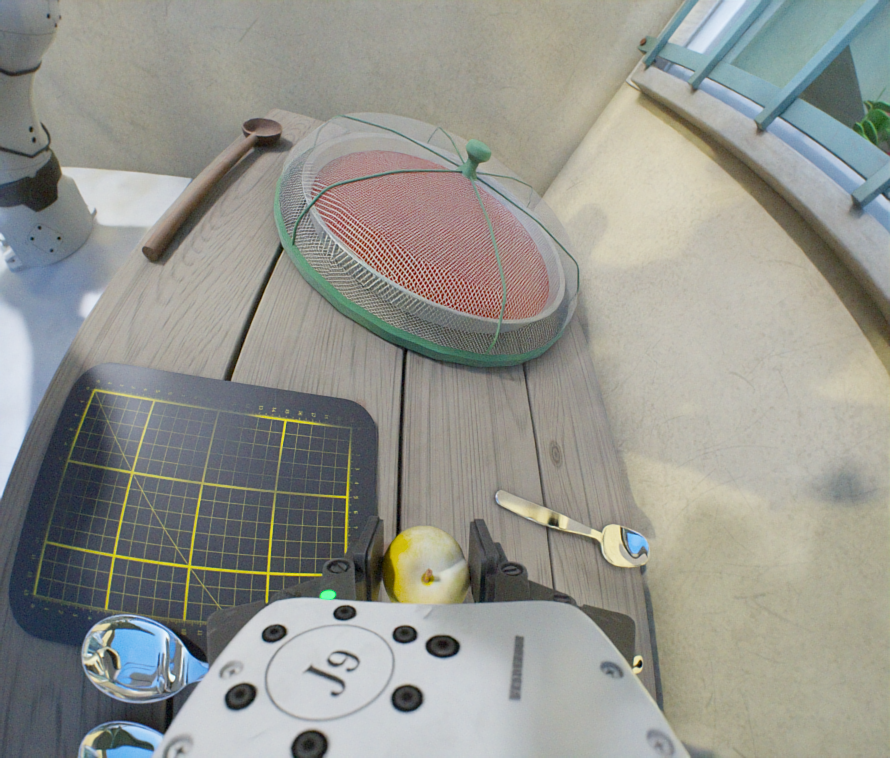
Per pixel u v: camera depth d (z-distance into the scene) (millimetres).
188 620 123
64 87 257
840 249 146
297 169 332
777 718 135
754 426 228
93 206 335
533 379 345
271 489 179
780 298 213
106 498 124
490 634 63
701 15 251
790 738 119
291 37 340
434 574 126
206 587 135
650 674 236
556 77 426
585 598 247
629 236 406
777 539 188
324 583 90
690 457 287
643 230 382
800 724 118
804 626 146
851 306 153
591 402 379
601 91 438
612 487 328
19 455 102
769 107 172
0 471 171
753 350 237
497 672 50
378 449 229
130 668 94
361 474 211
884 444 124
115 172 388
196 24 278
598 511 302
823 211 151
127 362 162
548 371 364
